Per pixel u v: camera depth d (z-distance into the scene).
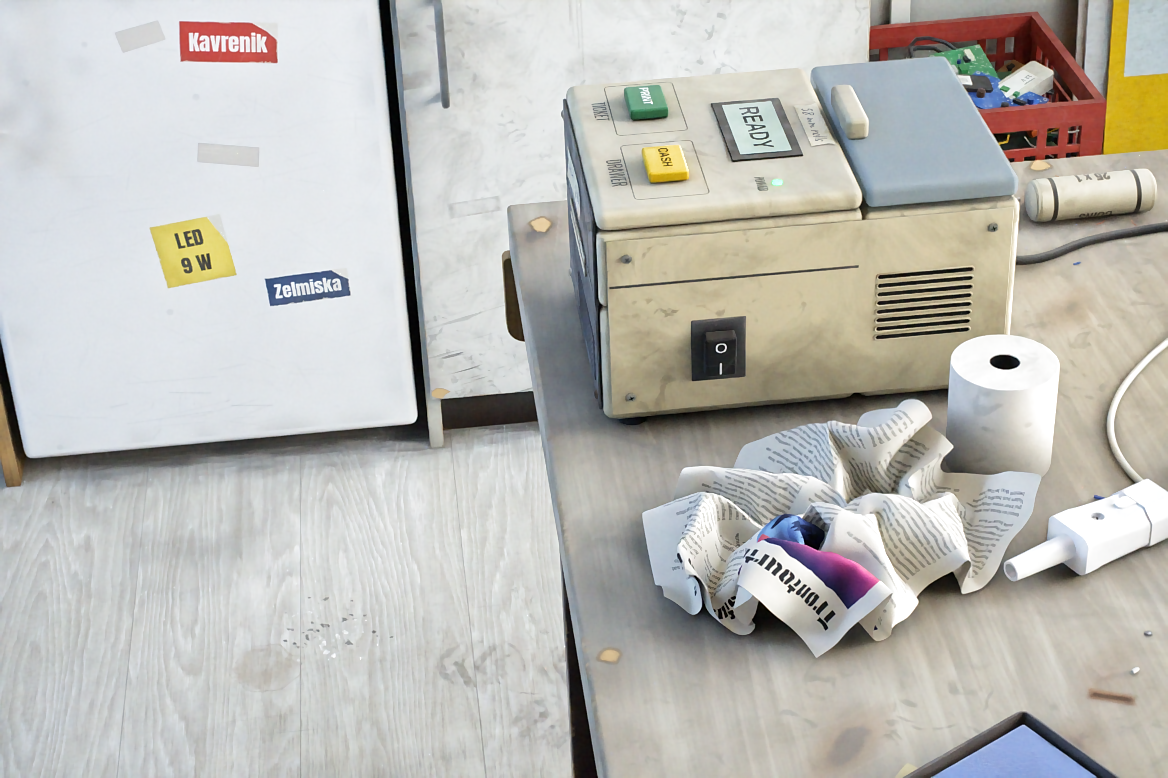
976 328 1.122
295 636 2.520
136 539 2.690
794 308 1.103
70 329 2.676
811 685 0.962
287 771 2.330
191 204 2.604
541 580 2.591
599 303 1.104
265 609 2.564
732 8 2.532
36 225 2.597
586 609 1.012
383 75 2.548
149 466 2.822
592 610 1.011
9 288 2.637
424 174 2.602
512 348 2.743
